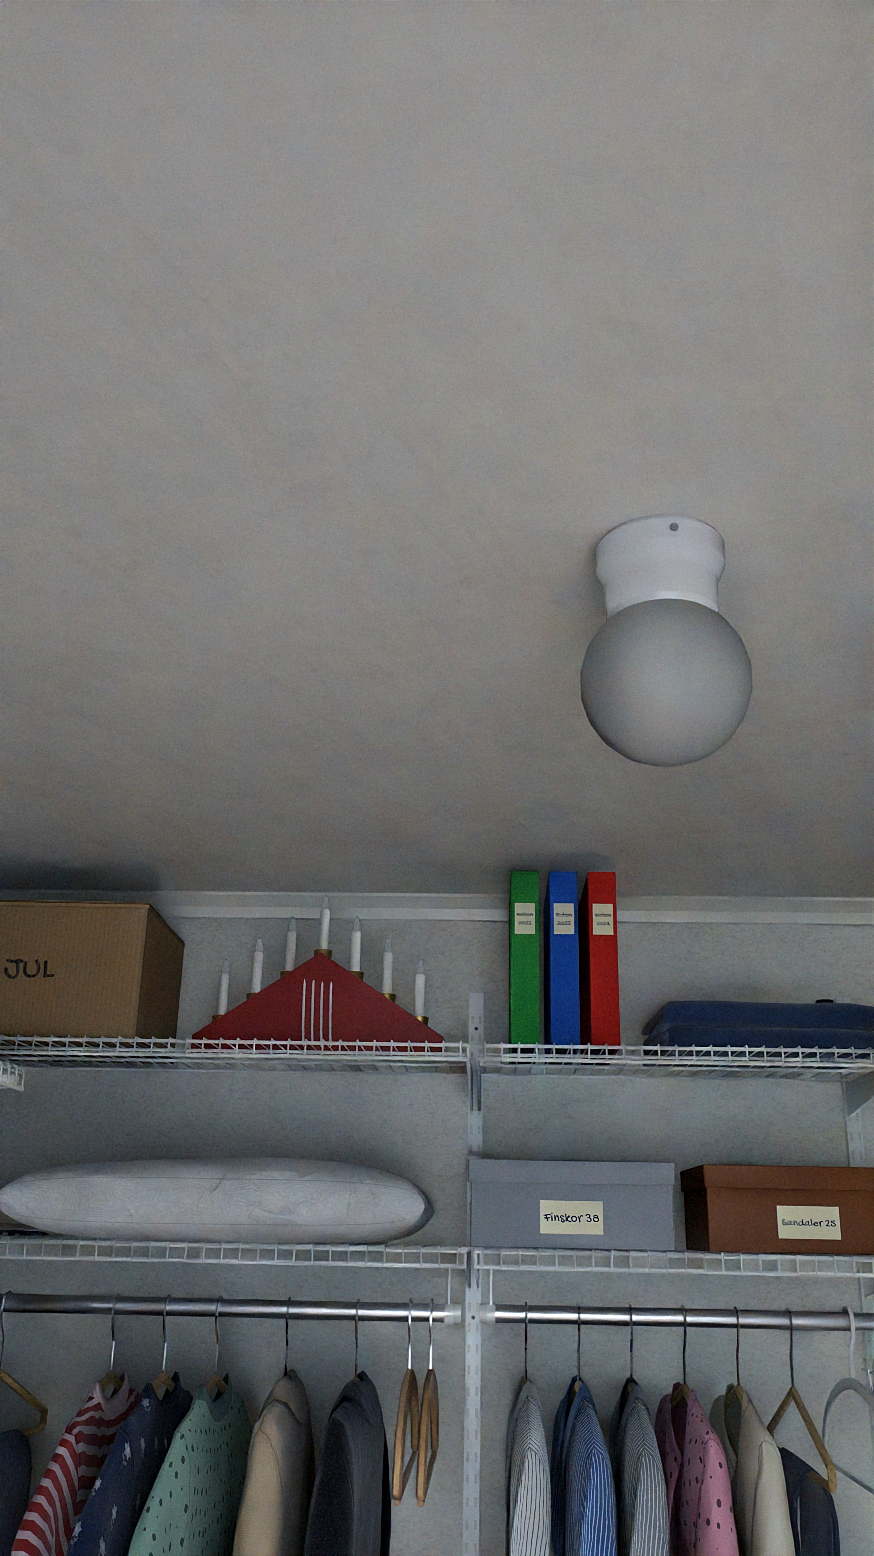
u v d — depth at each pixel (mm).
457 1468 2061
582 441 1007
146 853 2138
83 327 891
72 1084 2296
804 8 650
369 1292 2157
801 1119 2228
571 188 764
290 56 682
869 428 983
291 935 2166
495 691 1473
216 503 1103
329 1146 2242
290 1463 1654
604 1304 2137
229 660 1407
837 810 1853
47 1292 2176
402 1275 2164
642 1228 1811
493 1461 2062
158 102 712
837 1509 2021
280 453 1031
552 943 2003
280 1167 1772
